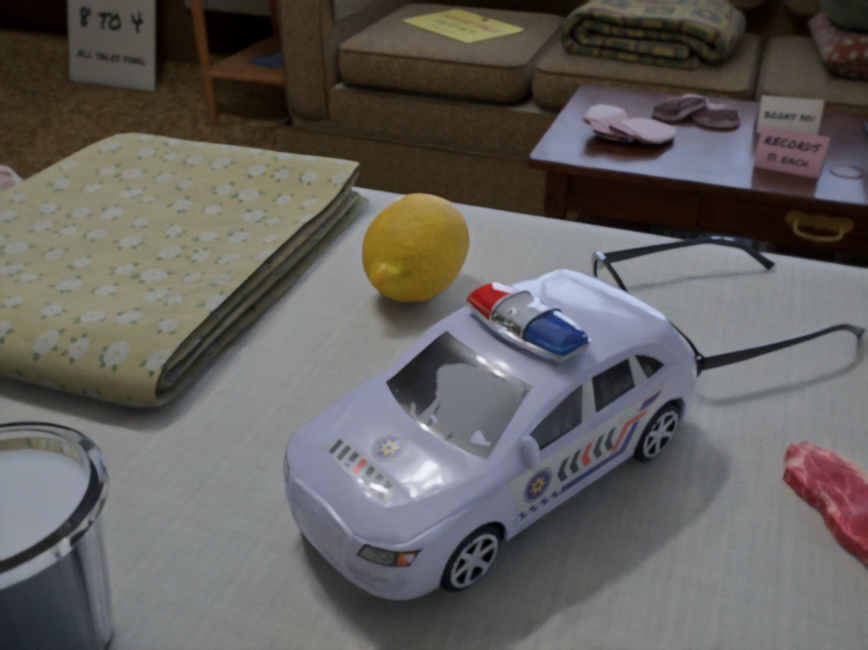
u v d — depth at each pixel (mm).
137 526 448
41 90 3332
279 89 3340
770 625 396
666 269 671
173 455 493
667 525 447
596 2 2200
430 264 588
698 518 452
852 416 521
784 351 578
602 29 2158
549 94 2174
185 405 531
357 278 660
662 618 399
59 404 532
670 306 625
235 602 407
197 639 390
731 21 2187
